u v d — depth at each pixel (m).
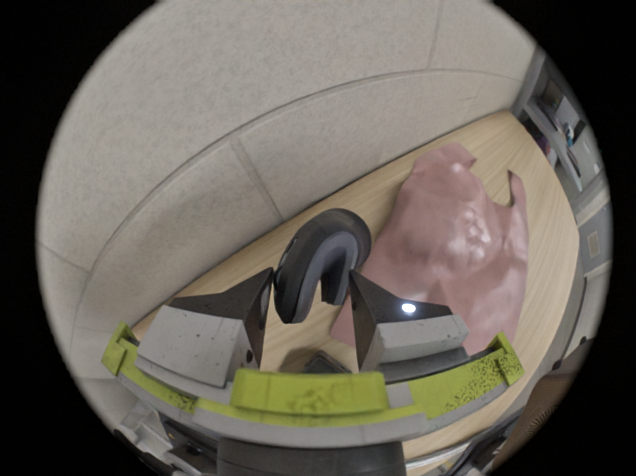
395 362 0.063
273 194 0.213
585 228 0.728
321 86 0.125
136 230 0.122
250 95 0.103
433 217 0.234
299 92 0.121
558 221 0.248
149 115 0.067
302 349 0.220
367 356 0.076
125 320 0.200
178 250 0.184
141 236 0.131
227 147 0.128
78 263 0.071
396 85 0.156
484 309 0.199
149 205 0.117
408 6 0.061
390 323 0.069
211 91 0.084
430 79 0.163
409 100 0.186
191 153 0.112
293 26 0.069
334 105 0.149
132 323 0.224
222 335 0.058
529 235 0.245
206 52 0.059
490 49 0.109
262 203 0.215
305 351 0.219
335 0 0.055
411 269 0.238
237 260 0.256
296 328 0.228
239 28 0.055
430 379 0.055
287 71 0.100
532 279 0.220
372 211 0.269
